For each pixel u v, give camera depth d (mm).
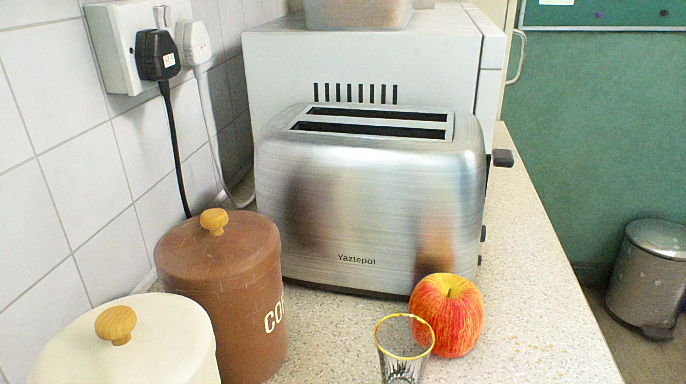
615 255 1819
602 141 1616
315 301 518
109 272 473
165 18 480
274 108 650
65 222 409
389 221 462
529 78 1558
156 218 554
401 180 439
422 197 442
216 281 344
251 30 620
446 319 410
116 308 273
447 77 588
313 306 510
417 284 451
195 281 342
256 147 484
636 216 1727
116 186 476
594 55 1490
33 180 372
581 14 1430
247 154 840
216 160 609
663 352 1578
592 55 1491
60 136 397
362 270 498
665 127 1558
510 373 423
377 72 601
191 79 618
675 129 1555
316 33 592
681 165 1609
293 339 466
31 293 377
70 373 257
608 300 1747
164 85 467
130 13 428
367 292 511
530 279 546
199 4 628
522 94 1587
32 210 373
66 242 412
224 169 743
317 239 494
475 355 443
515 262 577
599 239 1798
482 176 446
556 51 1503
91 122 434
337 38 589
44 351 276
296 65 615
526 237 628
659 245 1521
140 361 263
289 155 460
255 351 394
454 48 570
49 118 384
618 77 1509
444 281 445
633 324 1663
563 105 1581
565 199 1743
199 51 519
